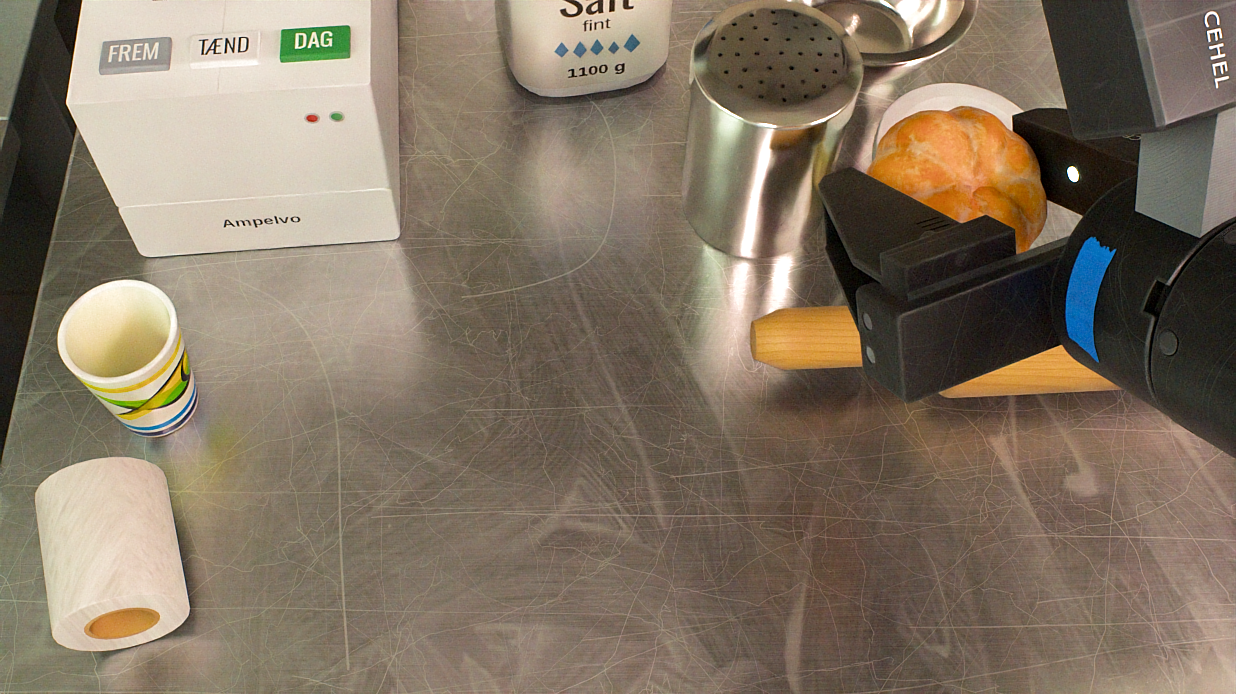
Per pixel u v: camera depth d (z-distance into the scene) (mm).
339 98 529
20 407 568
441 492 553
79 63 526
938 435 573
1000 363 349
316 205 588
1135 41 280
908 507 555
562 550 542
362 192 583
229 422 567
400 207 626
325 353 585
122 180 559
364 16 542
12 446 558
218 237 600
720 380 584
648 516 550
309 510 548
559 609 529
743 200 579
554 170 640
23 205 964
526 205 629
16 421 564
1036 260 344
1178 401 312
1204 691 518
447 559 538
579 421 572
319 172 568
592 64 635
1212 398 299
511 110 658
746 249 609
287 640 519
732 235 603
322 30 534
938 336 337
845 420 575
